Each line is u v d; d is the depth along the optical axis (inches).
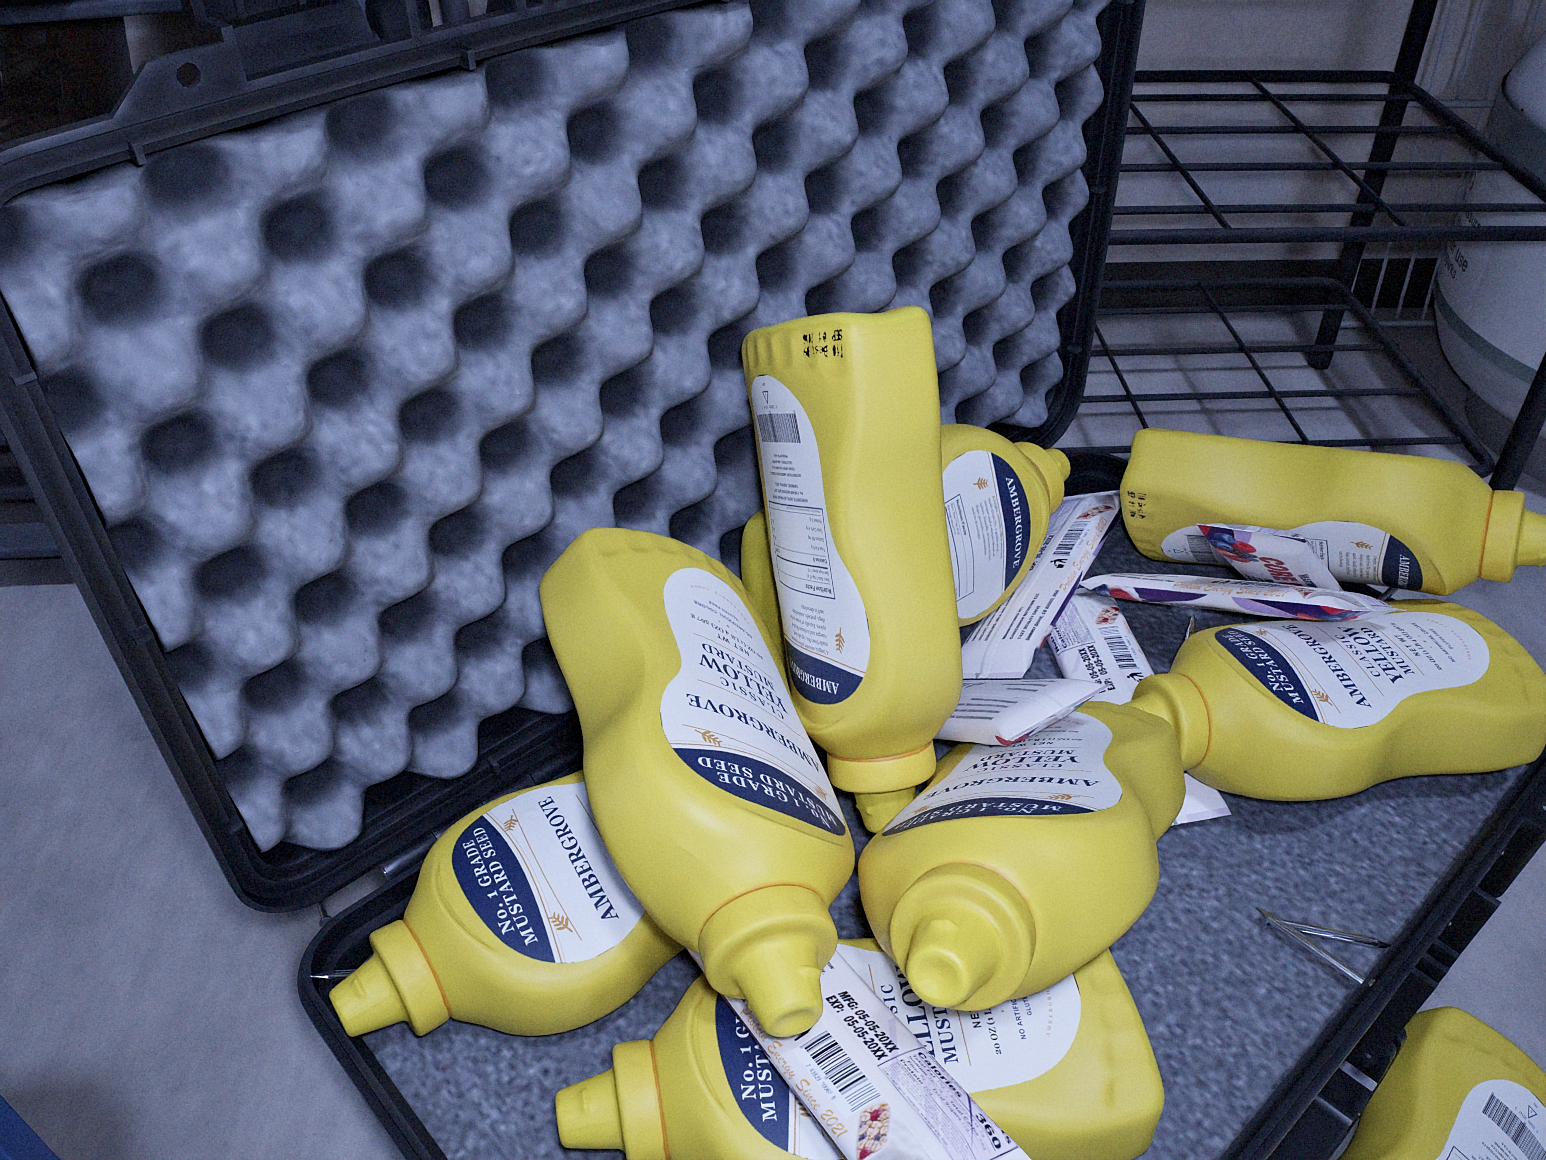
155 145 12.04
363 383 15.43
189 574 14.76
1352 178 28.64
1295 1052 17.11
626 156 16.29
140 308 13.06
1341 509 20.48
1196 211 27.61
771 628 20.99
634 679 15.54
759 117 17.39
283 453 15.13
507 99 14.90
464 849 17.44
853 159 19.17
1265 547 19.42
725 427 19.90
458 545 17.83
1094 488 27.25
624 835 14.20
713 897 13.90
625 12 14.82
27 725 29.14
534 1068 17.13
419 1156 15.30
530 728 20.29
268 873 17.80
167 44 36.52
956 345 22.98
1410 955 17.50
